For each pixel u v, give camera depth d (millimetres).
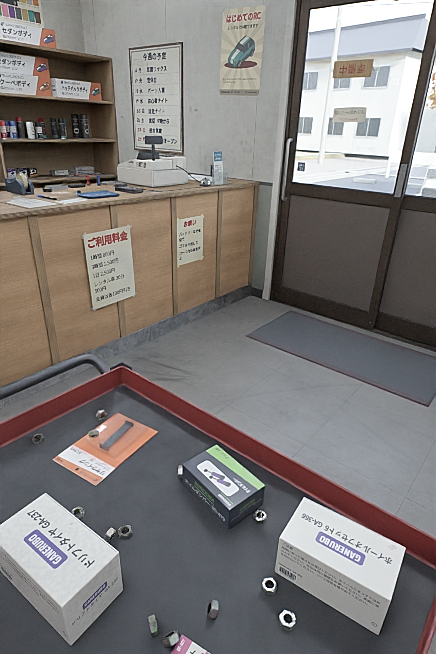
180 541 558
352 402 2184
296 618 475
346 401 2191
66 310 2177
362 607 459
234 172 3239
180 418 793
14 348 2016
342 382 2355
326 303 3132
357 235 2822
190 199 2635
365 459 1808
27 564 449
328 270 3045
